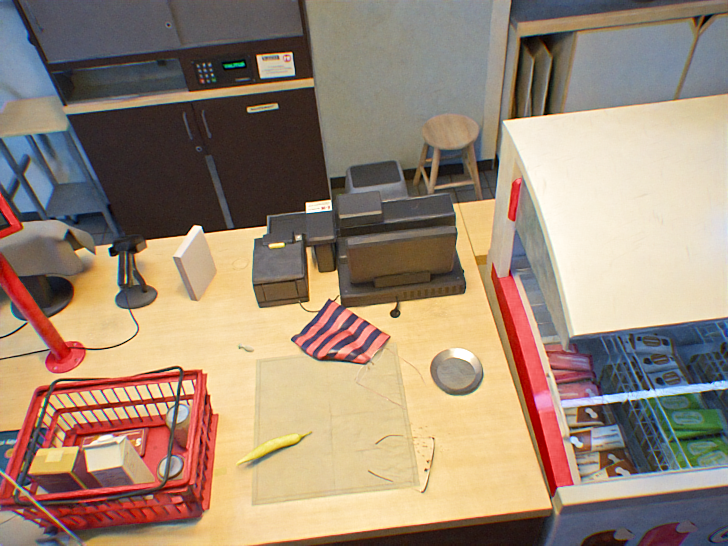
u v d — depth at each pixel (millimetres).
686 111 1452
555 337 2090
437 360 1614
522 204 1465
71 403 1619
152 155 2902
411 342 1674
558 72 3196
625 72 3089
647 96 3204
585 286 1197
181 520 1384
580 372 1953
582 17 2876
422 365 1621
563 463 1448
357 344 1672
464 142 3071
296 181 3092
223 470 1458
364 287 1750
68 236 1741
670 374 1893
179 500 1319
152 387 1635
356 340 1682
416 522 1344
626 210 1265
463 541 1494
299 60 2650
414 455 1448
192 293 1811
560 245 1233
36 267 1715
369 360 1643
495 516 1351
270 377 1629
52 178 3318
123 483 1317
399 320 1729
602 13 2888
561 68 3148
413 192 3533
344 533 1341
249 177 3046
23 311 1546
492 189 3501
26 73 2950
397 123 3347
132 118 2753
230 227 3264
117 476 1293
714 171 1308
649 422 1752
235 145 2905
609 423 1898
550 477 1462
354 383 1596
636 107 1486
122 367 1687
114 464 1264
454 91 3238
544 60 3126
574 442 1775
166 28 2506
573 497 1404
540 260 1376
